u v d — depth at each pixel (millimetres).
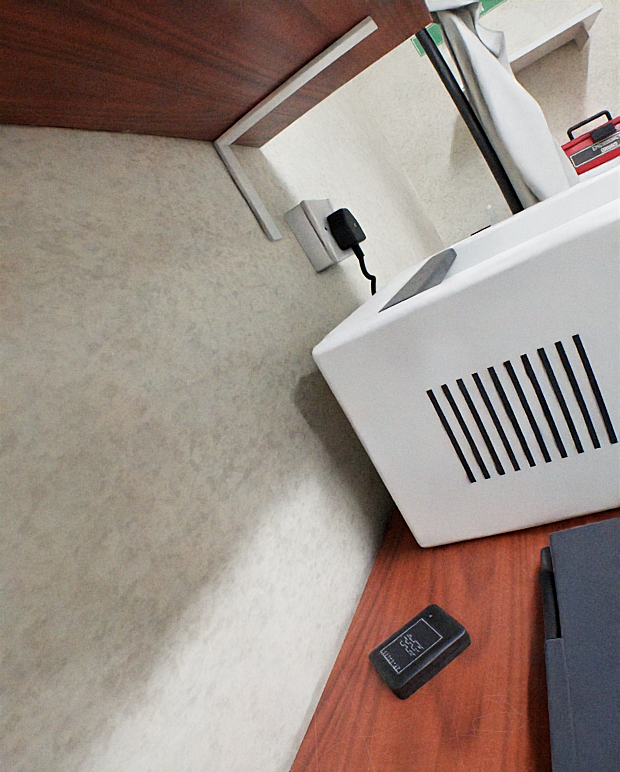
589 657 177
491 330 261
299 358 434
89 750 168
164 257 329
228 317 367
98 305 264
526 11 1076
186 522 261
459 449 301
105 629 197
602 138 966
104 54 236
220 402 323
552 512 292
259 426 349
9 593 170
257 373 372
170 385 290
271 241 469
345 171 824
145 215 327
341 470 422
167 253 333
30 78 220
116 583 211
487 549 319
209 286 361
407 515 343
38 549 187
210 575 259
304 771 222
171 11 230
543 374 258
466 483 311
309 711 277
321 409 433
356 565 385
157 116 339
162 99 318
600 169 953
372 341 296
